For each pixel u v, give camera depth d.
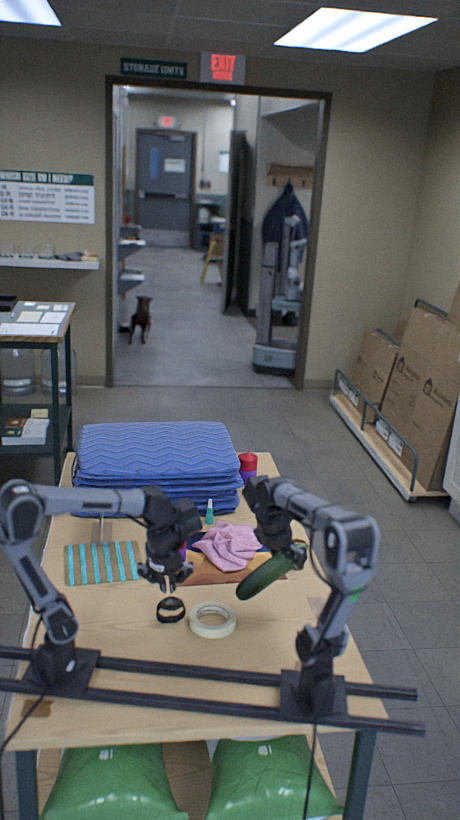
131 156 13.138
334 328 5.618
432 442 3.934
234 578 1.863
